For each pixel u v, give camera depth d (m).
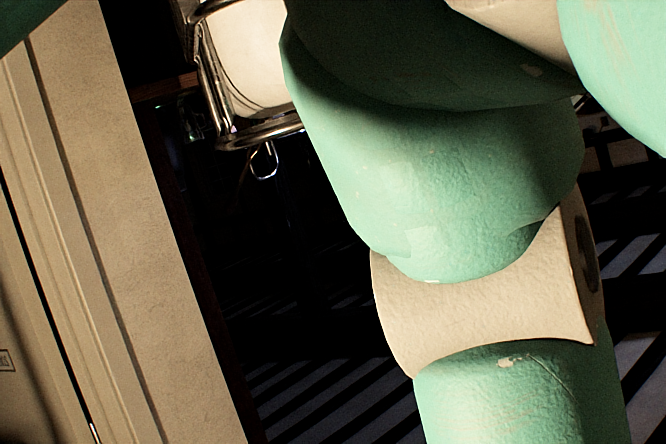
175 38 2.481
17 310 2.097
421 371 0.090
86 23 2.097
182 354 2.175
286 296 9.737
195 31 1.598
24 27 0.082
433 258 0.082
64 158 2.010
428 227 0.080
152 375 2.103
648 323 5.104
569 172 0.081
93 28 2.110
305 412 5.789
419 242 0.081
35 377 2.150
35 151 1.941
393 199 0.080
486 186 0.077
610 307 5.248
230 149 1.512
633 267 6.387
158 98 2.518
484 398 0.083
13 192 2.041
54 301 2.037
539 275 0.081
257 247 13.419
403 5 0.060
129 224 2.117
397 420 5.129
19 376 2.218
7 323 2.163
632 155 9.297
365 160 0.078
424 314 0.086
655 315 5.056
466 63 0.060
